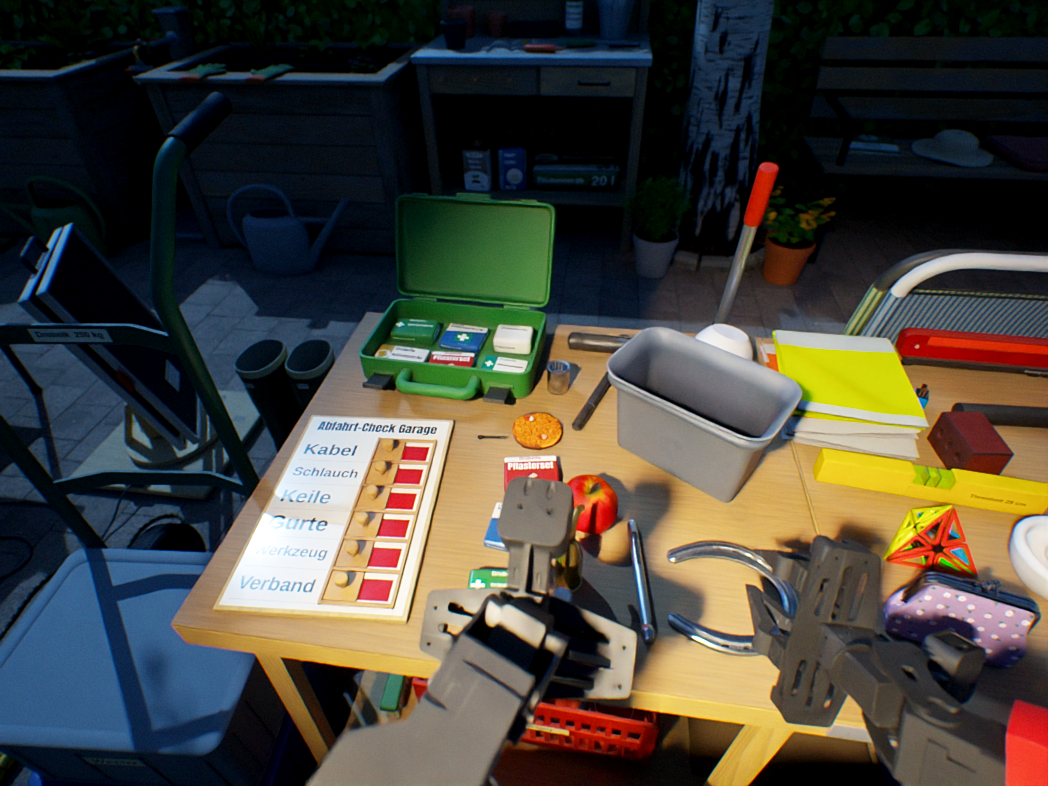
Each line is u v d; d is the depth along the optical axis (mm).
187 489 1695
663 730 1054
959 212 3059
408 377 879
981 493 699
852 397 794
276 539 691
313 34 3045
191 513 1669
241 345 2295
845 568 466
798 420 790
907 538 660
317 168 2594
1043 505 688
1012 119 2564
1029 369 882
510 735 291
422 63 2398
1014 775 313
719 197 2597
